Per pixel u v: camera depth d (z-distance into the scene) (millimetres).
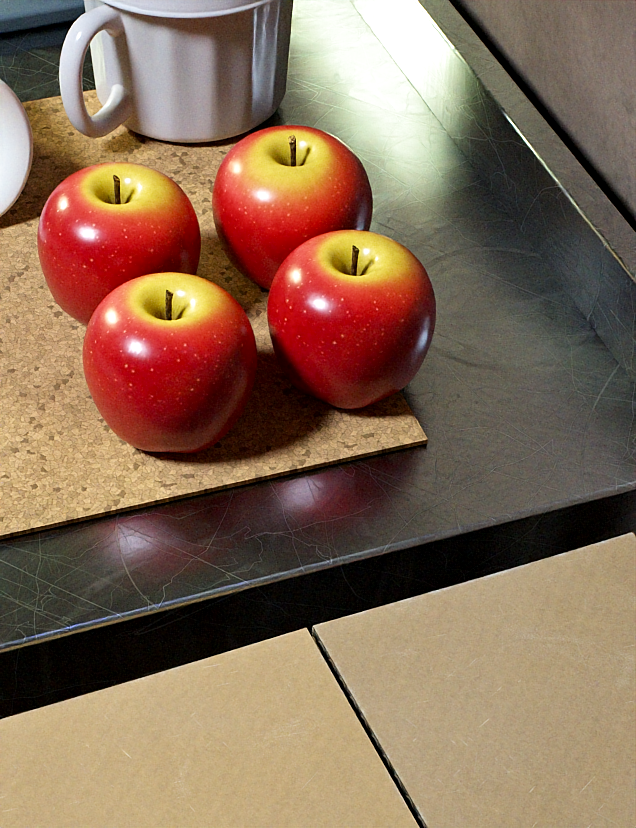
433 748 577
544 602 618
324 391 906
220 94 1041
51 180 1044
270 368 945
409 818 560
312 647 603
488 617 613
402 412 926
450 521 882
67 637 836
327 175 941
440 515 884
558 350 963
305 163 957
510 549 898
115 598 847
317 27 1155
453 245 1017
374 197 1044
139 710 586
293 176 938
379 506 888
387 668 598
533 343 966
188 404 864
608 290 947
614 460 911
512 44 1072
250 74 1041
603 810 563
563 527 901
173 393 860
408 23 1099
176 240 924
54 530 874
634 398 940
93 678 858
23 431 913
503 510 887
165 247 920
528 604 617
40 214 1024
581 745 579
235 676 595
